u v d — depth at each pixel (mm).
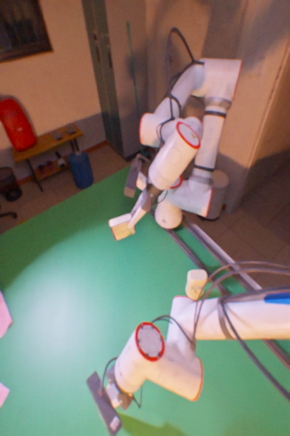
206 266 911
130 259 956
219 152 1900
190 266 915
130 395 511
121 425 455
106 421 452
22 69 2087
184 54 1938
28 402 650
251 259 1781
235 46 1528
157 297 837
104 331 767
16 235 1089
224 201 2113
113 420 456
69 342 751
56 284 899
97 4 1867
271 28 1221
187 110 2189
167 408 621
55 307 835
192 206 884
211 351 707
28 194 2515
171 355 451
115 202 1202
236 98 1568
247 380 652
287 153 2488
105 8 1788
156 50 2064
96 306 828
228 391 638
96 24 2016
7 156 2390
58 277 919
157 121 578
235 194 1937
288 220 2023
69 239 1051
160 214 1013
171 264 927
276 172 2492
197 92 817
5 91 2090
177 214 1001
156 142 598
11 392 668
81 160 2286
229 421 596
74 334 767
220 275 880
